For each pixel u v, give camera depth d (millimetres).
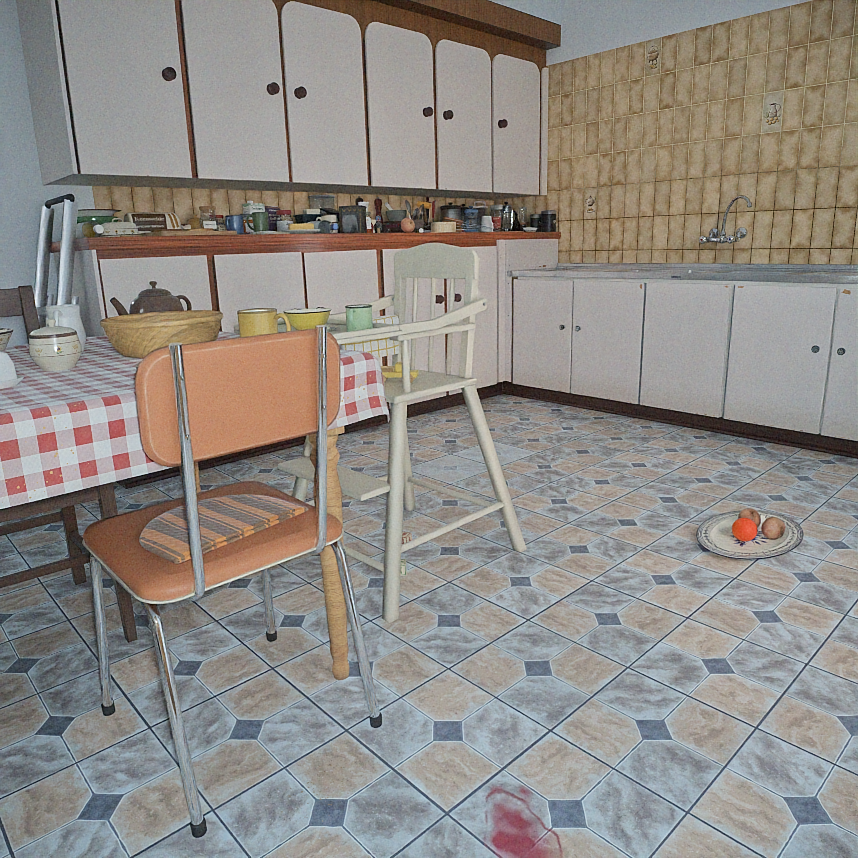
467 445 3314
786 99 3290
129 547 1194
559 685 1486
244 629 1745
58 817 1155
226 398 1033
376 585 1958
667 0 3620
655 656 1578
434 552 2161
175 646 1674
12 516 1467
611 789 1192
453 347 3983
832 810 1122
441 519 2422
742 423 3314
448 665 1571
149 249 2697
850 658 1537
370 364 1324
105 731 1372
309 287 3228
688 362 3410
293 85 3070
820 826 1091
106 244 2534
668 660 1561
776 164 3389
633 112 3898
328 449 1373
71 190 2937
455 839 1099
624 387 3718
